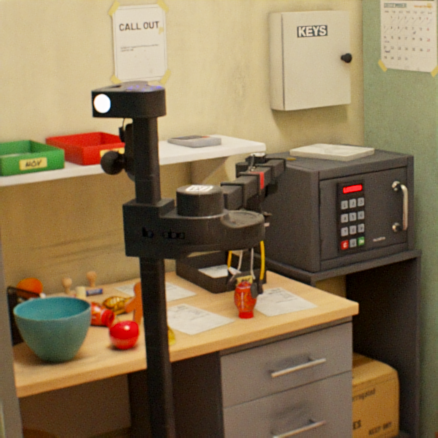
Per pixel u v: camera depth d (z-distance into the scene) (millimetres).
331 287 3384
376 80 3323
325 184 2879
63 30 2716
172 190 2976
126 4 2825
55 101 2722
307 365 2542
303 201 2879
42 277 2744
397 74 3238
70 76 2742
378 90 3320
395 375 3178
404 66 3201
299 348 2577
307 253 2889
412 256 3093
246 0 3069
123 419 2871
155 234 1758
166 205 1775
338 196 2902
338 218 2911
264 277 2844
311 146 3175
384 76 3289
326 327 2635
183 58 2956
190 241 1747
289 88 3099
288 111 3205
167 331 1829
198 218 1742
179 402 2631
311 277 2859
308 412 2617
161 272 1802
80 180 2791
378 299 3278
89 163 2526
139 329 2324
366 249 2998
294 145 3233
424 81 3140
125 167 1883
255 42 3104
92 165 2535
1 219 2655
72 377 2166
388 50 3256
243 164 2471
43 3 2671
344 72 3223
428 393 3258
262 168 2353
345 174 2917
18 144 2651
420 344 3270
